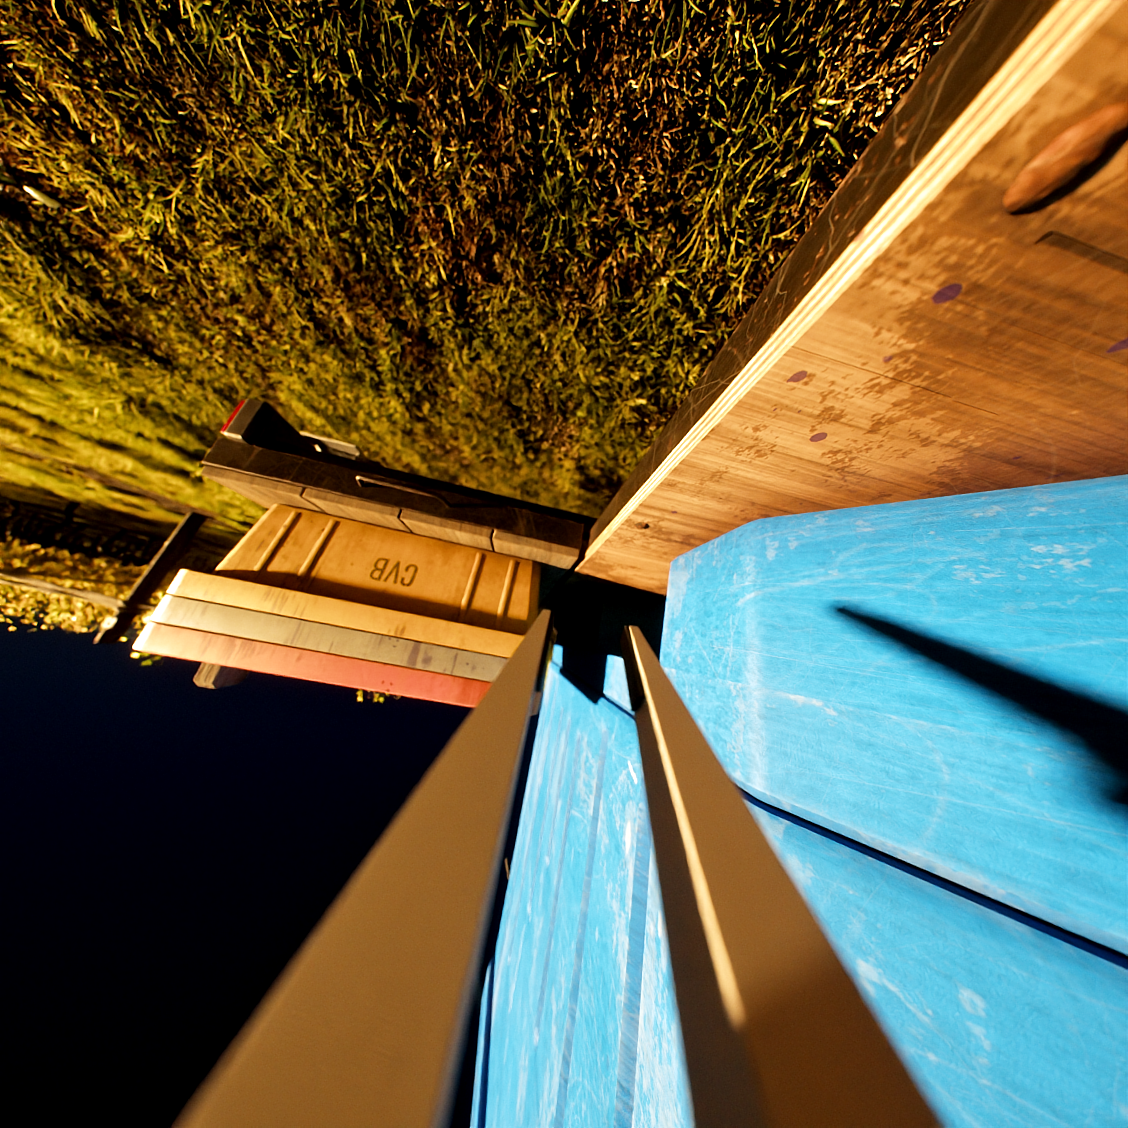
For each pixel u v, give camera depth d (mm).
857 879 125
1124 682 108
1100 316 89
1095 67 56
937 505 156
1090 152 64
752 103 324
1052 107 61
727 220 414
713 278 475
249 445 407
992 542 140
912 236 81
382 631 386
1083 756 108
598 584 575
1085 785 106
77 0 345
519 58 319
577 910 334
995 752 119
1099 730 107
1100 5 53
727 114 337
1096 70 57
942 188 72
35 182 525
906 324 99
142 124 427
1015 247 79
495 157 399
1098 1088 86
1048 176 67
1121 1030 87
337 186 450
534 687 74
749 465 178
